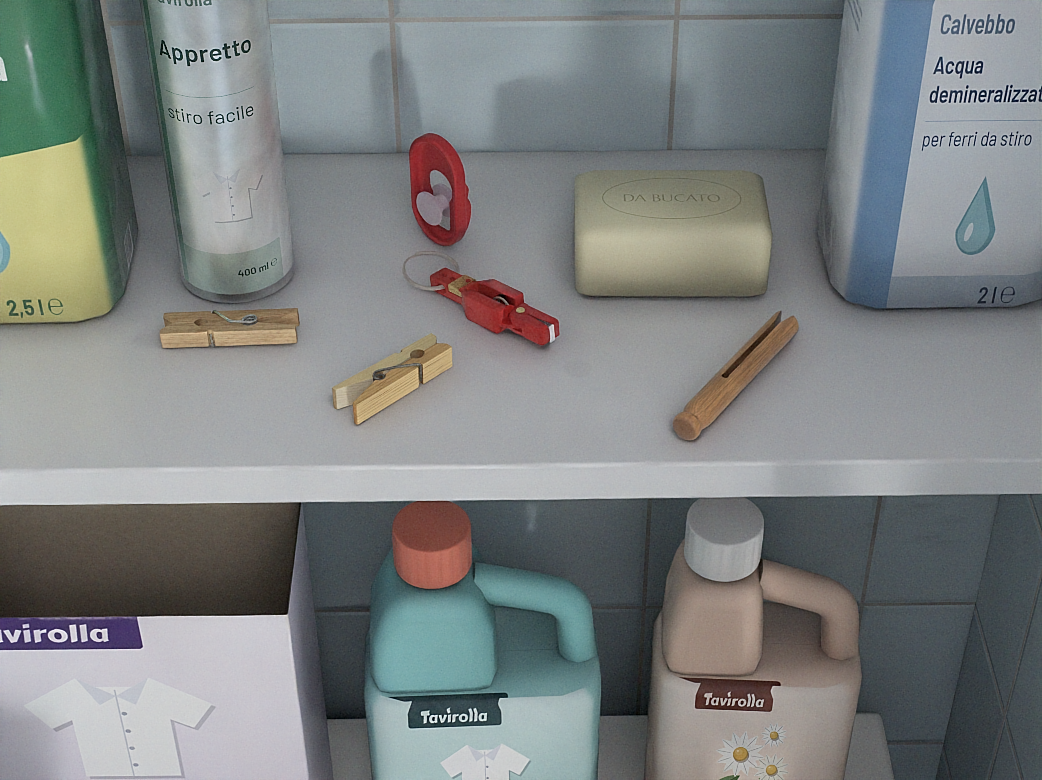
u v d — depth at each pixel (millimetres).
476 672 1006
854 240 866
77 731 1014
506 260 925
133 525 1035
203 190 854
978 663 1235
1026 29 788
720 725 1047
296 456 812
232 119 831
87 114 825
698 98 987
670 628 1019
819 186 976
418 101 986
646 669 1286
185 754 1028
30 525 1034
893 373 855
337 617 1248
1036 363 860
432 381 851
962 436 820
